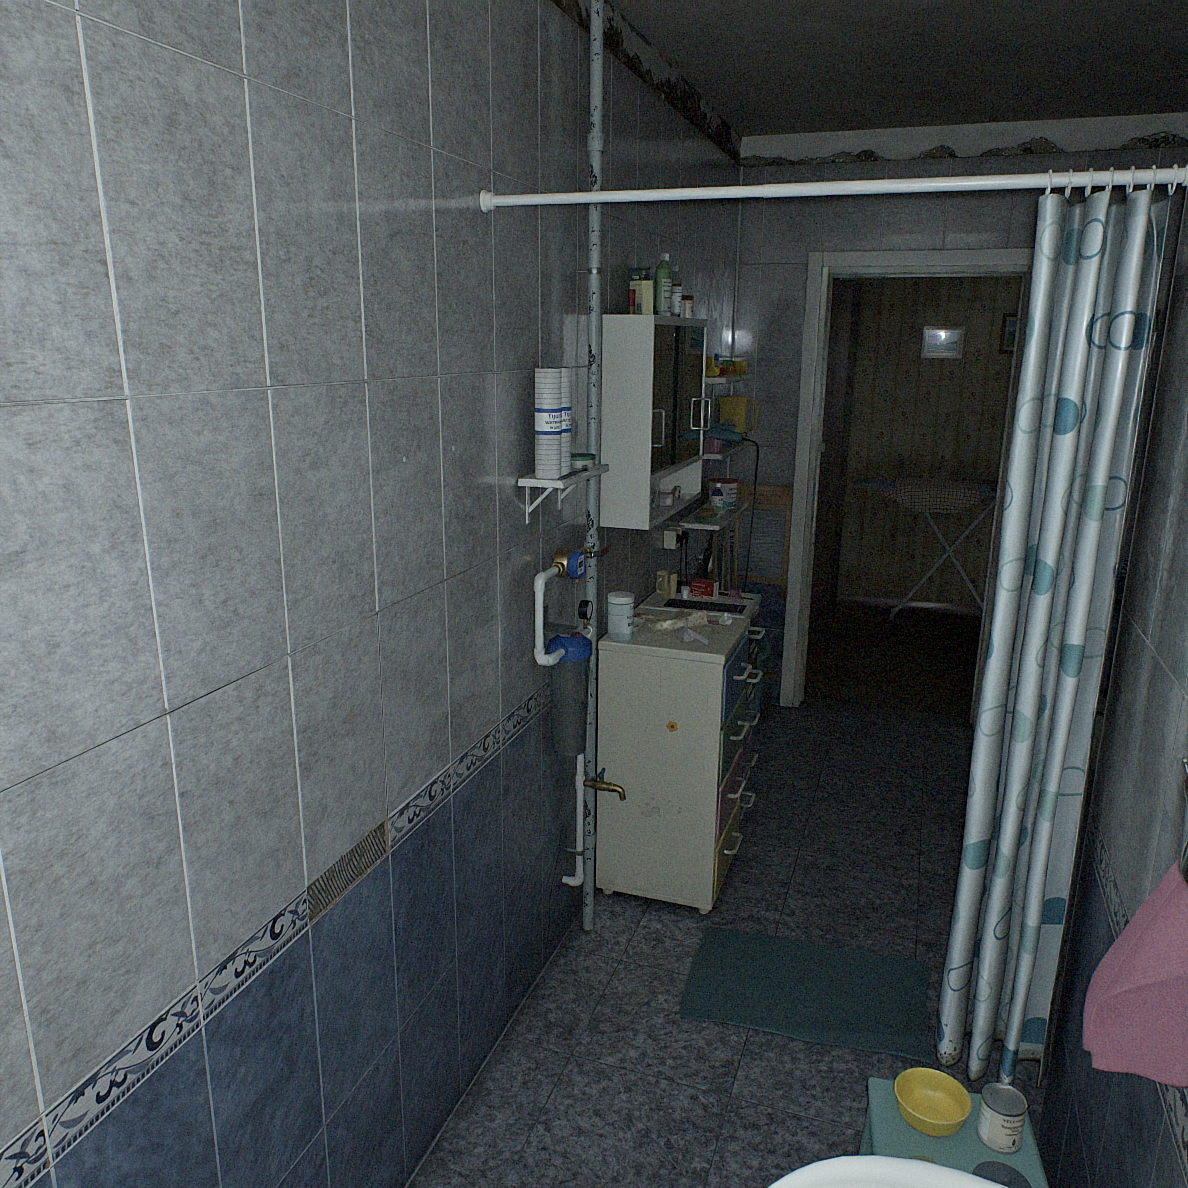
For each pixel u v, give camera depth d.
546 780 2.601
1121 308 1.555
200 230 1.214
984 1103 1.641
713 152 3.694
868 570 6.449
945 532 6.229
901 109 3.642
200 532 1.265
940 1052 2.010
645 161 2.905
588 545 2.596
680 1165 2.083
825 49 2.903
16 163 0.969
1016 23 2.646
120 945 1.201
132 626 1.170
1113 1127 1.479
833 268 4.163
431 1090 2.098
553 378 2.159
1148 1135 1.294
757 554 4.555
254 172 1.298
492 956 2.354
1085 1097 1.689
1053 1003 1.939
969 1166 1.607
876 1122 1.696
